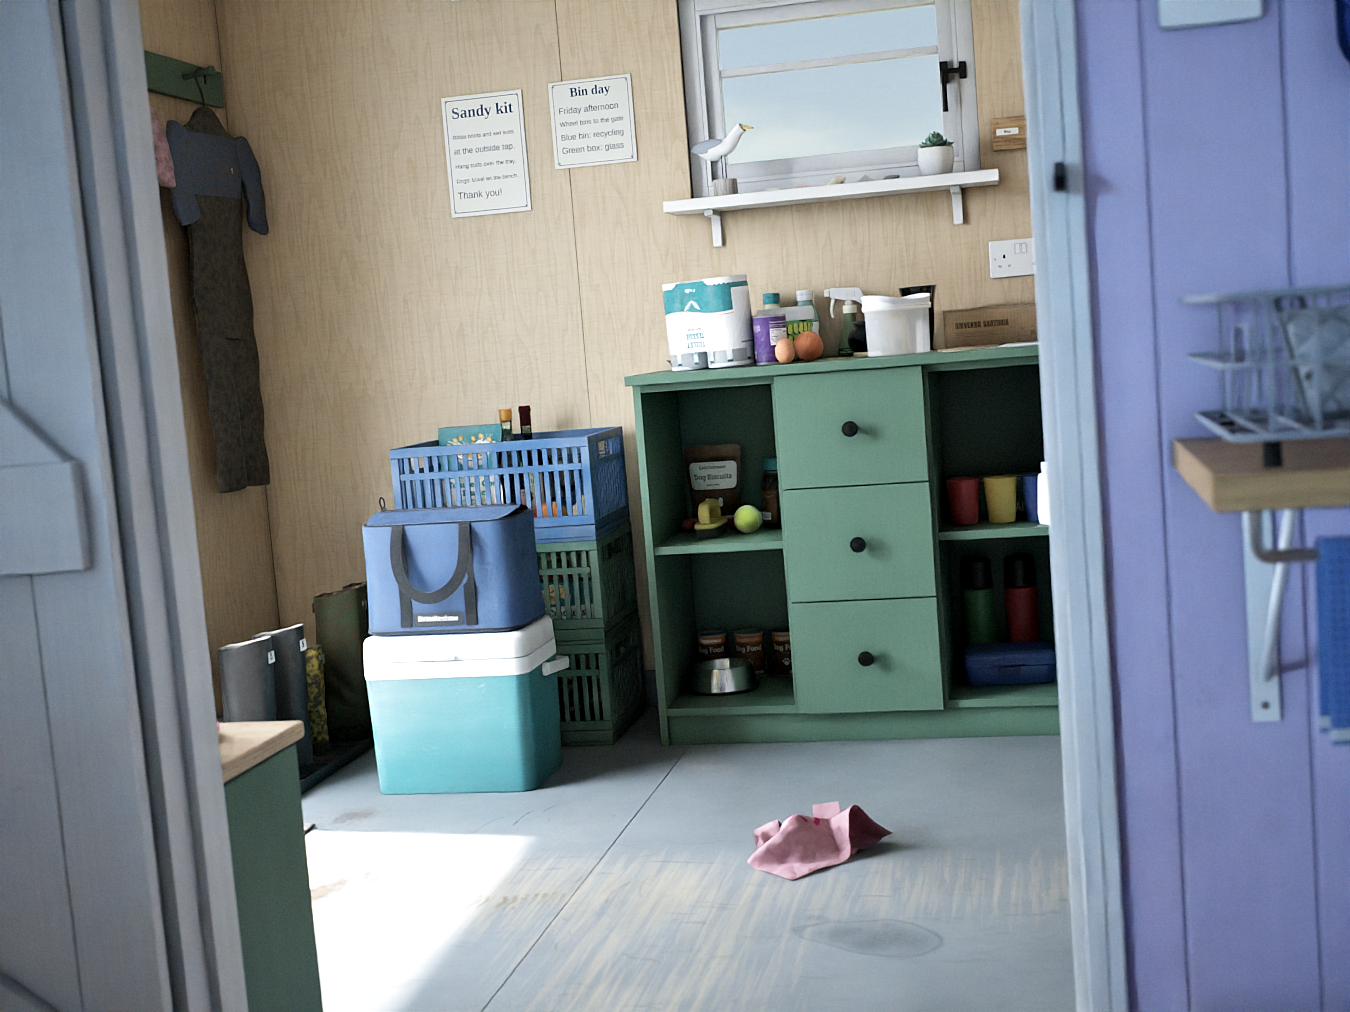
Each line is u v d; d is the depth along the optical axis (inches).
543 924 106.17
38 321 65.45
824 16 158.34
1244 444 54.14
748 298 146.26
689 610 161.66
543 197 163.30
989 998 89.17
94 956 68.19
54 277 65.12
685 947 100.19
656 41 159.24
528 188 163.32
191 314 159.81
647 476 147.54
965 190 154.85
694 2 159.27
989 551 157.42
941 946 97.08
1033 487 145.03
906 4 155.87
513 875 116.61
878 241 157.05
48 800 67.75
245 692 141.68
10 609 67.08
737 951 98.86
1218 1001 60.71
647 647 166.38
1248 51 56.82
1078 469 59.09
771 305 157.64
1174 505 59.01
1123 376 58.87
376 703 140.03
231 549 165.02
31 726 67.51
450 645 138.00
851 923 101.98
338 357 169.67
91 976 68.32
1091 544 59.30
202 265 156.80
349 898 114.45
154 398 68.25
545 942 102.93
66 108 64.70
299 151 168.00
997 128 153.07
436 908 110.92
